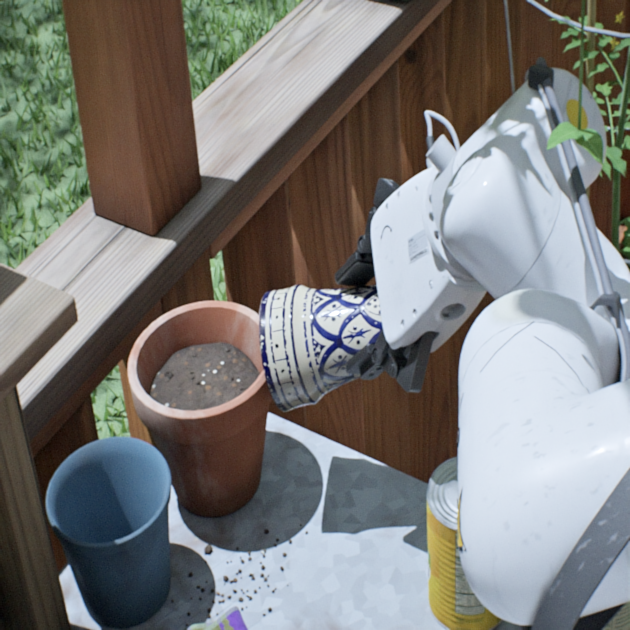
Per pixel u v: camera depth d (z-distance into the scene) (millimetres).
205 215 1307
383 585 1111
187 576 1137
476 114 1984
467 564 593
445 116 1844
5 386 831
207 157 1381
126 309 1219
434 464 2159
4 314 869
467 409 649
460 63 1942
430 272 958
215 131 1419
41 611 1039
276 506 1191
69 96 5075
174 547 1163
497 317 680
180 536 1173
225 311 1200
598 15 2417
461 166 828
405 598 1098
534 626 584
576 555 559
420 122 1849
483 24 1910
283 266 1536
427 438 2133
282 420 1276
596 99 1677
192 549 1160
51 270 1254
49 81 5238
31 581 1019
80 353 1169
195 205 1315
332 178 1620
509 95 2099
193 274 1355
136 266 1246
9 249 4352
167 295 1320
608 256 820
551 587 568
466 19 1907
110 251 1269
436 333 1015
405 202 994
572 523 562
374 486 1199
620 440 562
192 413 1094
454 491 1036
